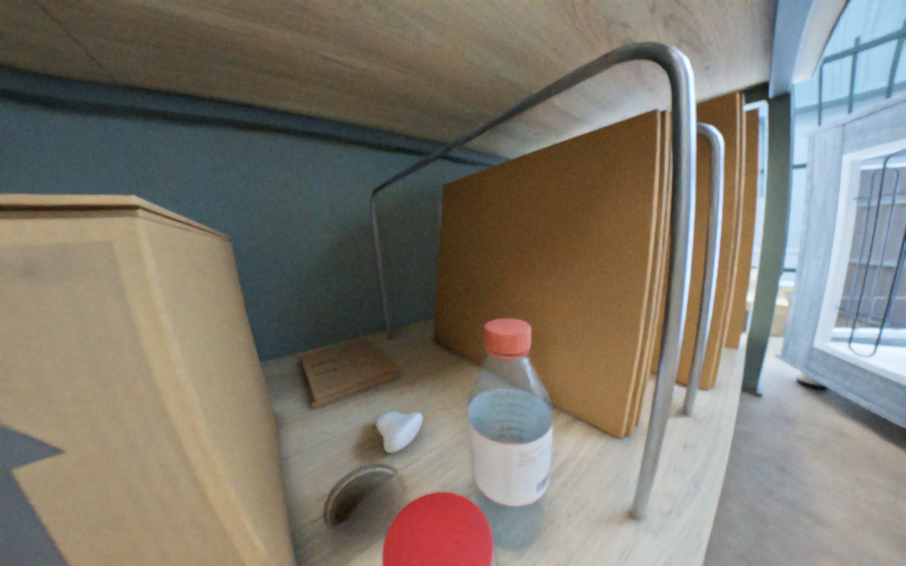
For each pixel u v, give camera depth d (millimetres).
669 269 155
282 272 580
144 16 240
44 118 333
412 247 785
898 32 973
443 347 584
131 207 85
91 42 261
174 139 439
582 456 262
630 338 276
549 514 203
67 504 72
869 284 777
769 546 239
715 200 257
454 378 447
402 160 736
